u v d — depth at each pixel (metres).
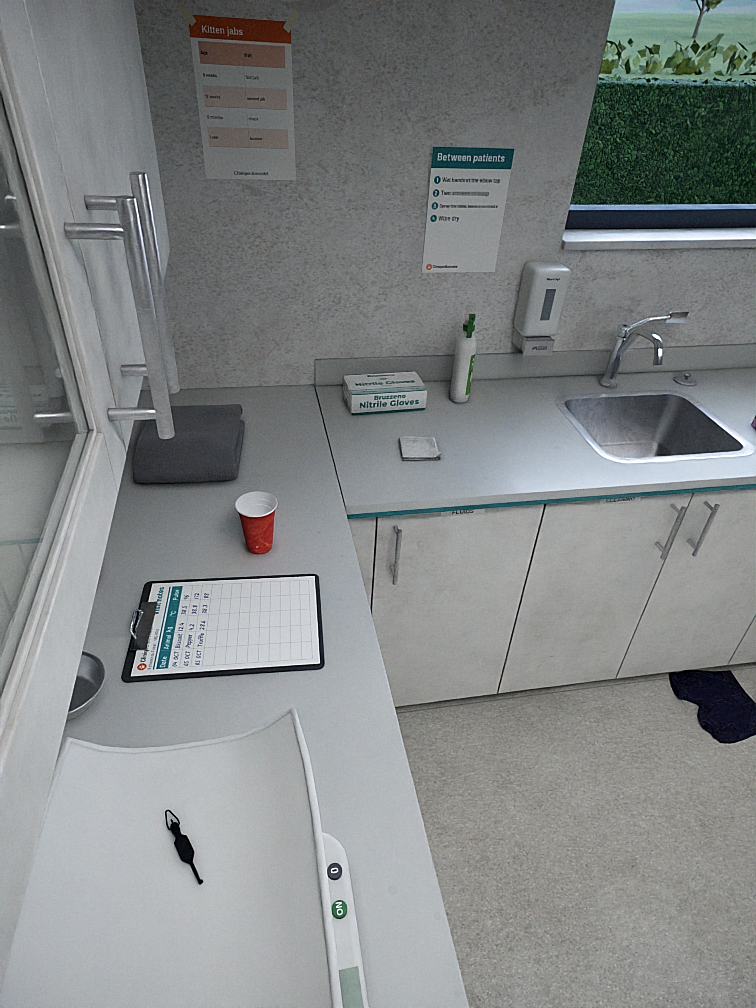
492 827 1.775
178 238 1.597
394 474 1.529
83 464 0.415
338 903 0.733
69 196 0.421
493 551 1.632
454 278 1.789
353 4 1.397
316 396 1.833
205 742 0.871
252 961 0.679
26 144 0.353
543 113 1.591
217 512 1.375
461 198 1.664
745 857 1.755
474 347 1.752
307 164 1.555
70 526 0.372
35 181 0.363
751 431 1.792
